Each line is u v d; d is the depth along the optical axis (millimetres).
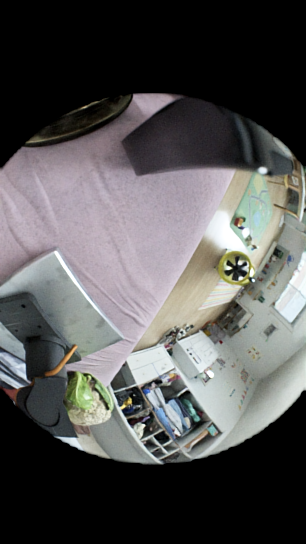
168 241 168
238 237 1312
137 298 208
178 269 217
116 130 59
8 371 85
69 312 136
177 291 1334
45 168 55
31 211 70
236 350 3279
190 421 1022
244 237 1387
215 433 778
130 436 714
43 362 95
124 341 283
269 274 2747
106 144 66
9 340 100
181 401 1371
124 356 353
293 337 1897
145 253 162
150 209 128
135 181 102
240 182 803
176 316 1747
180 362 2352
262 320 2806
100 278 152
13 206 55
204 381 2121
